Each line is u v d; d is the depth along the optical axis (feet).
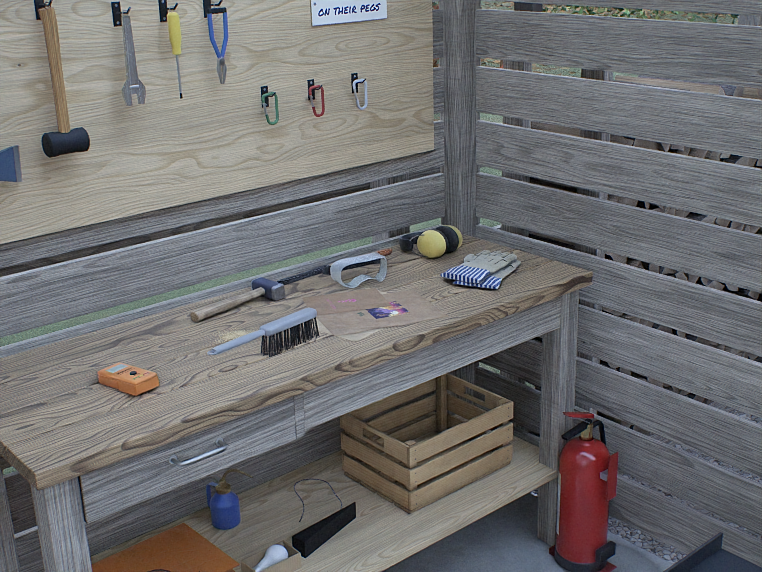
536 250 9.902
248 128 8.591
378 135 9.549
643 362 9.207
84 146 7.425
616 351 9.423
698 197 8.348
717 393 8.663
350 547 8.531
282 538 8.683
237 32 8.298
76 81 7.508
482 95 9.963
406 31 9.468
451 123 10.072
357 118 9.335
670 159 8.469
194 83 8.154
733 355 8.489
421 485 9.366
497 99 9.822
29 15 7.164
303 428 7.402
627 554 9.760
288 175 8.980
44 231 7.625
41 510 6.241
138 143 7.959
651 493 9.504
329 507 9.127
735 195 8.079
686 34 8.071
